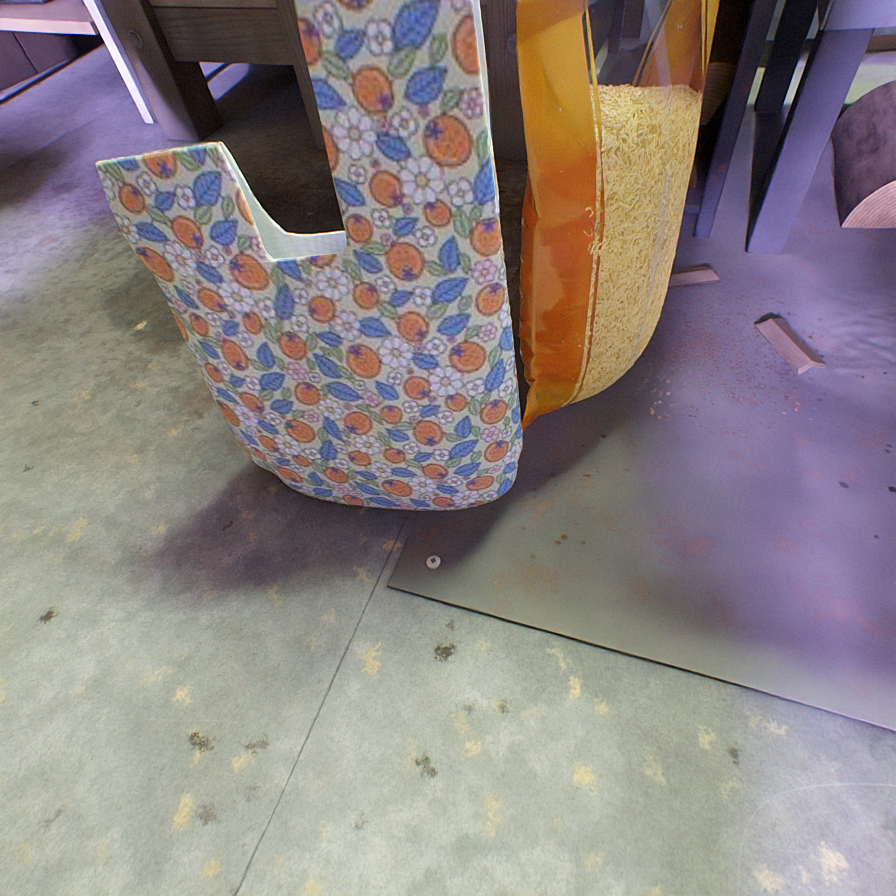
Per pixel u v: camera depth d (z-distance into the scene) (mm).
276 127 1072
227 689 408
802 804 336
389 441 412
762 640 394
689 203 683
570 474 498
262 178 939
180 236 340
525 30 284
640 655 395
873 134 726
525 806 346
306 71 892
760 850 324
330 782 364
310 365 380
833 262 653
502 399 391
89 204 931
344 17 242
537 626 414
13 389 647
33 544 506
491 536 466
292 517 499
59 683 423
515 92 818
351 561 466
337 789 361
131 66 1071
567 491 487
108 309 734
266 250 367
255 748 381
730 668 384
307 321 357
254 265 341
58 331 712
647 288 470
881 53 1008
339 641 424
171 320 706
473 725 378
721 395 540
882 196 654
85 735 397
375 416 398
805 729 360
